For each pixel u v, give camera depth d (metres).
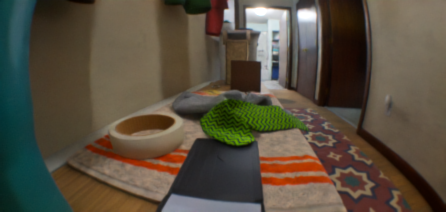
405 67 0.524
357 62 1.745
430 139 0.299
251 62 0.503
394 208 0.294
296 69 3.296
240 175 0.120
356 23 1.576
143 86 0.352
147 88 0.369
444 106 0.206
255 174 0.120
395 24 0.521
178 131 0.171
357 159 0.744
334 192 0.091
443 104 0.214
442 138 0.202
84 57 0.184
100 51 0.214
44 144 0.121
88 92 0.201
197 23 0.680
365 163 0.684
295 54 3.319
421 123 0.392
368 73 0.954
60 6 0.114
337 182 0.601
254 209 0.087
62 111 0.154
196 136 0.205
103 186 0.104
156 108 0.353
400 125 0.587
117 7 0.225
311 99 2.412
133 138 0.142
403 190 0.359
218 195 0.100
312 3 1.956
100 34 0.206
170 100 0.433
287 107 2.044
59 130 0.148
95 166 0.124
